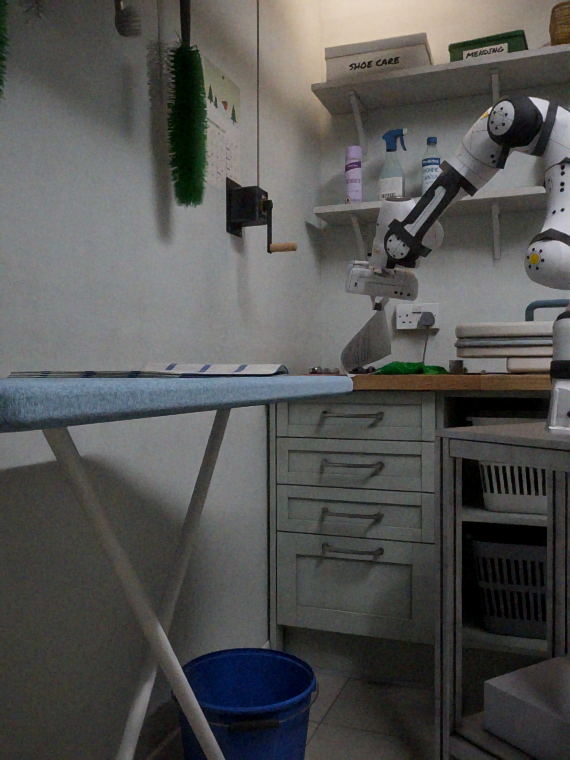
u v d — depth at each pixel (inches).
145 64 52.72
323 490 77.72
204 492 42.04
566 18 79.86
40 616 44.50
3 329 41.40
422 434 73.73
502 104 55.86
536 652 70.72
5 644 41.61
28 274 43.39
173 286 60.30
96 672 50.07
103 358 50.77
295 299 89.73
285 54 86.07
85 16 48.69
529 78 86.50
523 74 85.34
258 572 78.36
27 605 43.38
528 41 89.50
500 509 74.39
